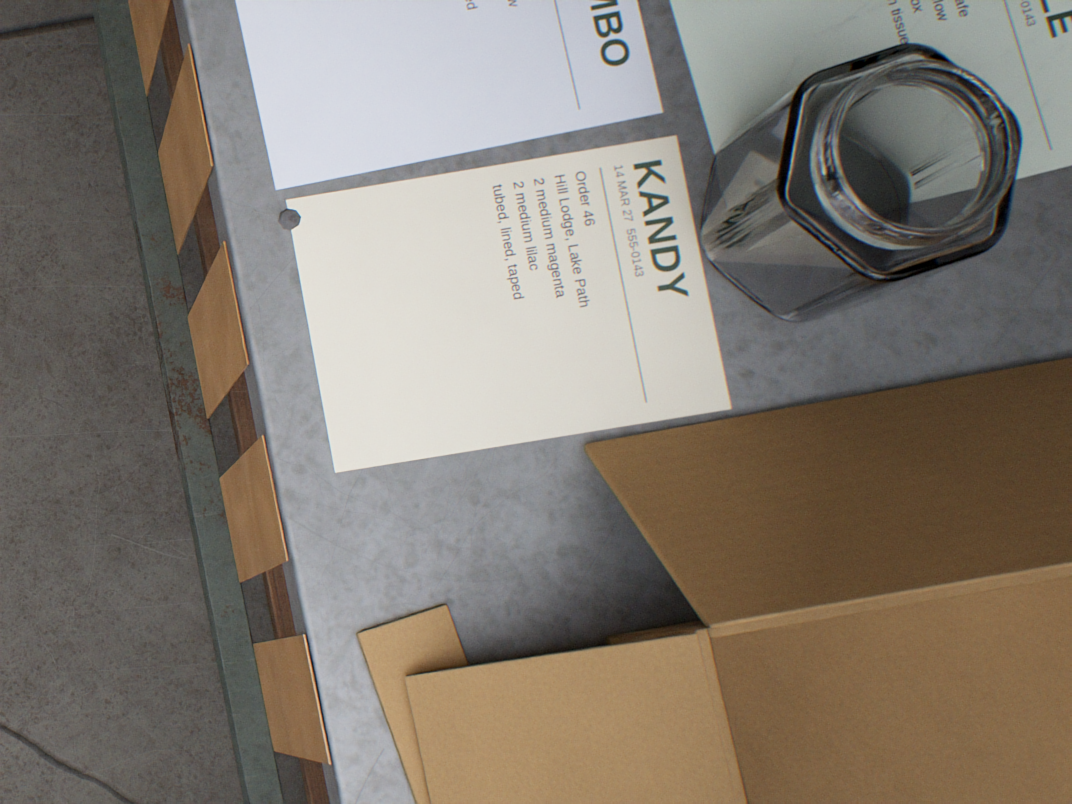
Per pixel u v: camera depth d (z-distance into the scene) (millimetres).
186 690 1611
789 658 757
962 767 753
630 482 739
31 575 1620
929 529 693
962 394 757
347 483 767
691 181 781
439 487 767
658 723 675
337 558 764
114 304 1645
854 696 756
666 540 707
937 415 748
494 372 772
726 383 772
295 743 838
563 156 781
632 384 772
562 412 770
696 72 785
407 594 763
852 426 750
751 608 671
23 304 1645
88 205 1654
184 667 1613
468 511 766
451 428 770
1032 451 722
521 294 775
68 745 1606
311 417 770
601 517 767
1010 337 775
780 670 757
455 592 763
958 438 735
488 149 782
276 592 1407
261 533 825
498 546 765
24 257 1649
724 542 702
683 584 686
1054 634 759
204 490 1435
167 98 1664
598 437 770
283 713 859
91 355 1640
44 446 1632
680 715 669
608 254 777
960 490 709
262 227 778
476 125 783
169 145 898
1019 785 753
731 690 756
